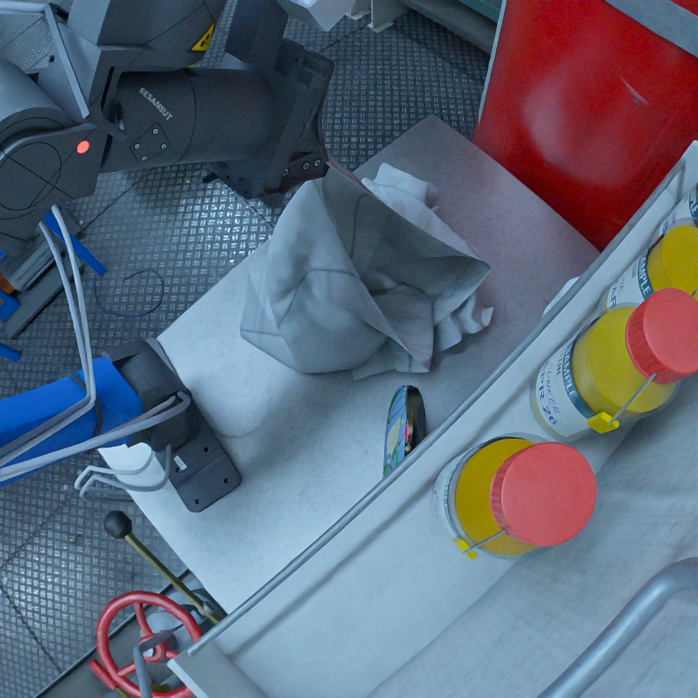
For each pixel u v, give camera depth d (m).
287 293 0.521
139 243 1.638
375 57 1.813
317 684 0.312
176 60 0.203
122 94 0.207
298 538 0.536
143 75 0.218
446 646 0.287
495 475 0.211
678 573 0.124
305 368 0.561
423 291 0.561
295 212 0.441
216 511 0.547
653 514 0.206
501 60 0.584
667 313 0.206
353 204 0.460
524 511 0.188
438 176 0.642
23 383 1.530
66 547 1.384
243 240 1.616
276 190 0.311
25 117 0.159
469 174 0.642
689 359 0.200
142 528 1.395
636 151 0.491
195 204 1.664
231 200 1.660
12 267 1.426
